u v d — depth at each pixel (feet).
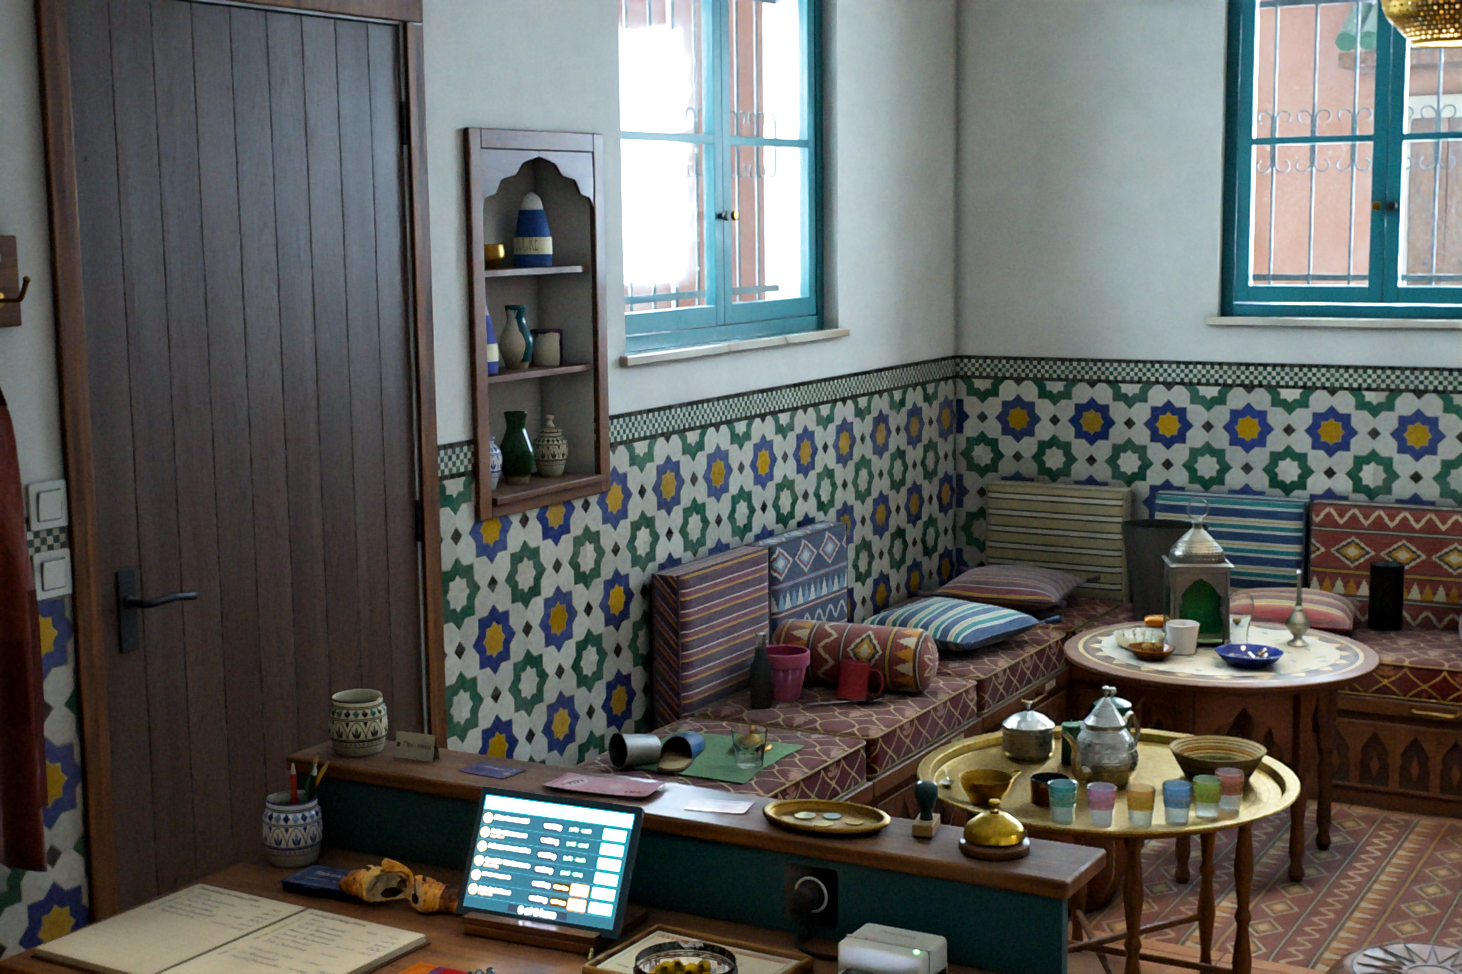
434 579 14.279
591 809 8.644
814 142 19.499
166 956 8.342
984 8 21.714
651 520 16.891
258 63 12.505
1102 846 15.663
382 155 13.593
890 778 16.223
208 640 12.415
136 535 11.843
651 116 17.800
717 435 17.788
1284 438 20.696
